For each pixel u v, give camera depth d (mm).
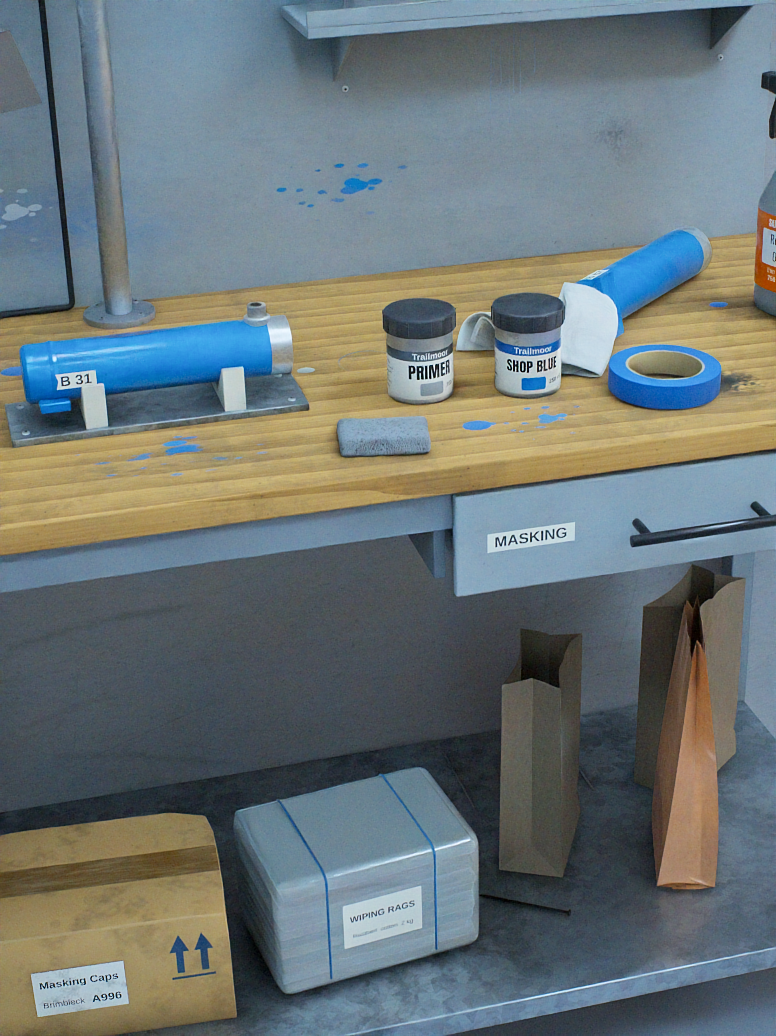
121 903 2033
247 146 2179
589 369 1955
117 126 2130
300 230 2239
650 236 2362
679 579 2610
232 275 2241
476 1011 2086
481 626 2557
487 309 2158
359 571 2471
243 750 2542
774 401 1891
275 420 1880
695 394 1873
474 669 2584
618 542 1859
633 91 2274
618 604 2601
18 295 2183
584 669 2632
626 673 2654
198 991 2057
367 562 2469
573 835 2369
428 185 2257
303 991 2120
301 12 2081
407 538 2469
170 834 2146
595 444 1806
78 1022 2044
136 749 2498
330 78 2170
